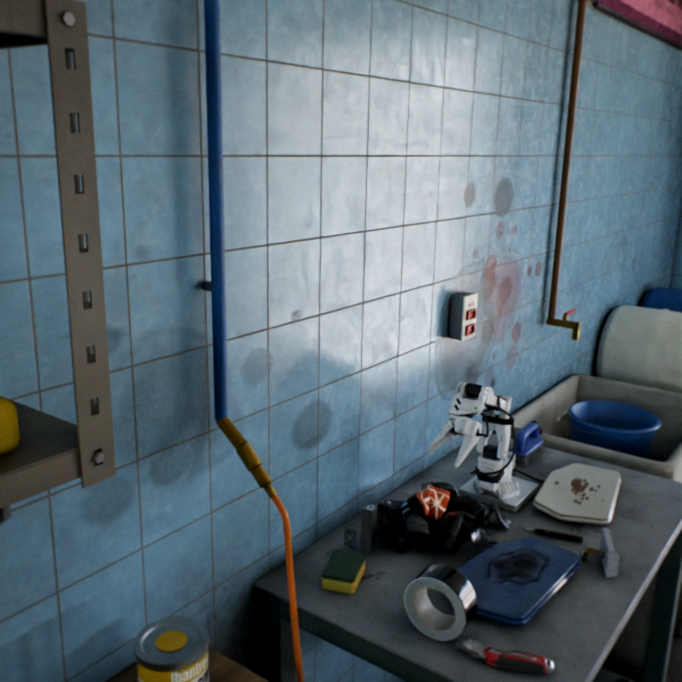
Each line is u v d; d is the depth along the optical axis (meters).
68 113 0.612
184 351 1.173
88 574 1.094
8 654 1.006
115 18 0.972
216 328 1.175
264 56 1.205
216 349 1.184
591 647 1.257
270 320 1.330
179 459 1.205
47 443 0.687
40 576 1.026
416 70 1.578
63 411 1.011
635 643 2.150
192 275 1.160
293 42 1.255
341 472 1.609
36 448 0.676
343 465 1.611
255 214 1.252
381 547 1.554
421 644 1.255
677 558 1.877
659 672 1.966
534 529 1.621
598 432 2.294
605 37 2.478
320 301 1.442
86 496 1.067
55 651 1.069
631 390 2.656
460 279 1.915
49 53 0.591
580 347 2.838
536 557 1.473
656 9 2.863
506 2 1.859
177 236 1.121
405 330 1.729
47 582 1.038
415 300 1.743
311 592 1.393
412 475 1.884
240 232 1.230
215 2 1.052
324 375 1.495
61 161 0.614
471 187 1.875
